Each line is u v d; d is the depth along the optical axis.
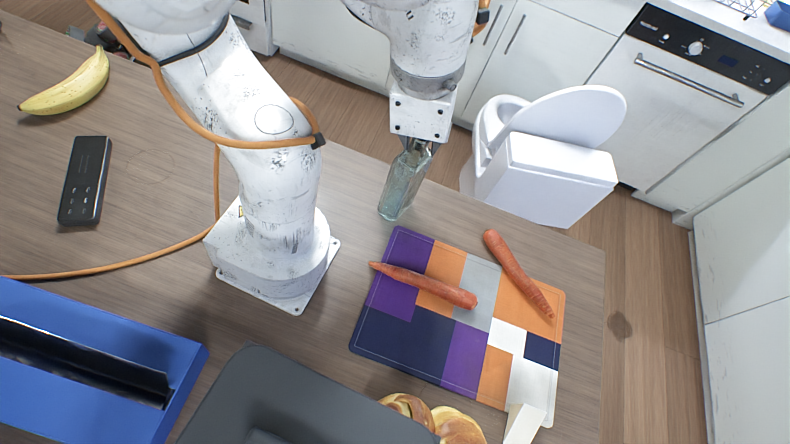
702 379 1.681
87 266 0.516
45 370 0.425
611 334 1.695
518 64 1.673
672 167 1.848
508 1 1.487
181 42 0.330
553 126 1.275
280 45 1.973
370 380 0.522
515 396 0.549
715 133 1.652
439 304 0.592
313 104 1.976
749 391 1.400
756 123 1.556
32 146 0.581
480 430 0.486
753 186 1.717
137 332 0.446
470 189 1.778
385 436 0.271
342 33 1.813
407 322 0.568
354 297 0.573
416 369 0.539
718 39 1.373
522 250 0.675
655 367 1.662
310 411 0.269
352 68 1.951
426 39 0.346
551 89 1.716
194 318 0.513
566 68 1.622
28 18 1.867
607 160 1.279
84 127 0.614
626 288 1.830
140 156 0.610
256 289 0.525
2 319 0.403
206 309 0.522
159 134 0.636
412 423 0.279
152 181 0.594
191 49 0.336
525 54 1.629
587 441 0.542
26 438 0.419
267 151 0.332
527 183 1.265
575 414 0.557
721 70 1.448
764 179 1.676
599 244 1.924
